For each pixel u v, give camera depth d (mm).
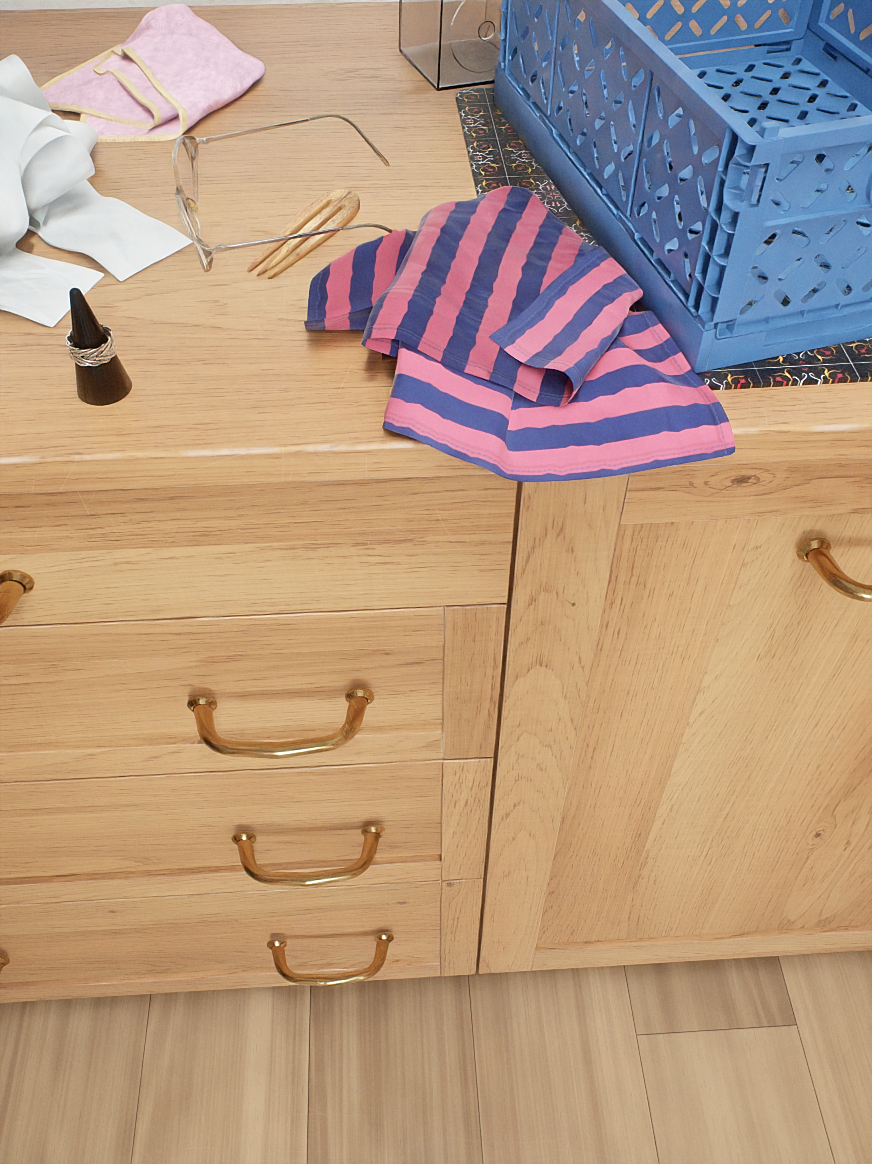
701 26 754
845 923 1131
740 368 556
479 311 558
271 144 722
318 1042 1191
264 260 628
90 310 511
